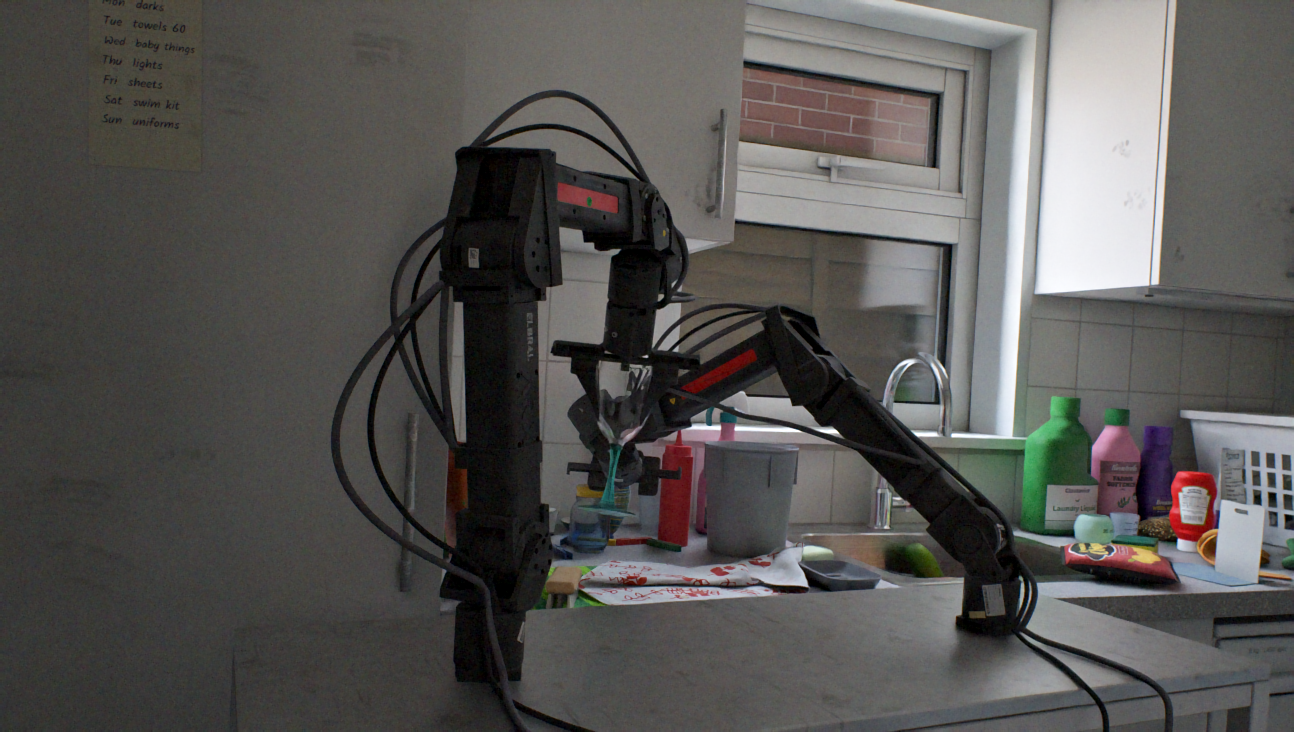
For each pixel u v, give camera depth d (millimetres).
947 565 1905
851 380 1126
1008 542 1072
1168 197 1789
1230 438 2049
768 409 2069
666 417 1286
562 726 711
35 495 974
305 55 1040
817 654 939
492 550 824
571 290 1761
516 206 789
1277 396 2350
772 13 2036
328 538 1067
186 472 1018
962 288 2219
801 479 1930
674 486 1605
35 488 973
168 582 1017
